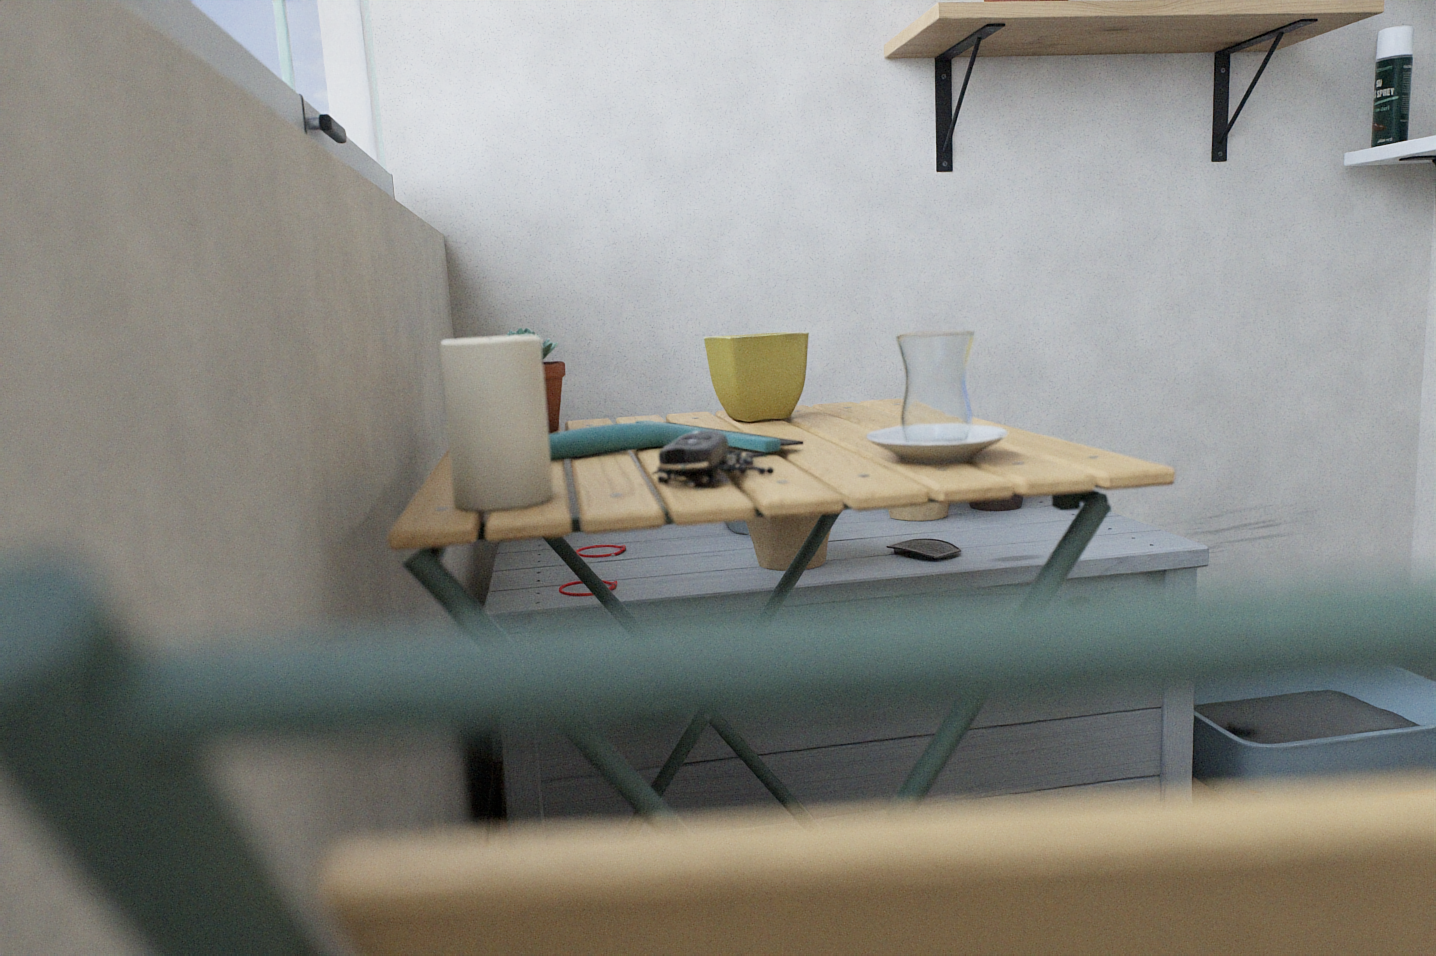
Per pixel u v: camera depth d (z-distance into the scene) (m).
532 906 0.153
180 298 0.428
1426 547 1.968
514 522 0.634
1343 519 1.967
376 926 0.154
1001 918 0.162
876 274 1.746
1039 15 1.480
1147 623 0.105
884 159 1.718
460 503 0.677
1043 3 1.479
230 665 0.104
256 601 0.499
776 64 1.665
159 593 0.382
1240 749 1.594
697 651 0.104
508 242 1.642
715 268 1.701
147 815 0.112
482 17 1.584
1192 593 0.108
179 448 0.413
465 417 0.660
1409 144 1.671
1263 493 1.930
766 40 1.657
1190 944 0.171
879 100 1.701
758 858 0.152
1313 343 1.898
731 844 0.153
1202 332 1.859
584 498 0.697
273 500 0.542
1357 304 1.900
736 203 1.690
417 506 0.699
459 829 1.226
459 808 1.242
